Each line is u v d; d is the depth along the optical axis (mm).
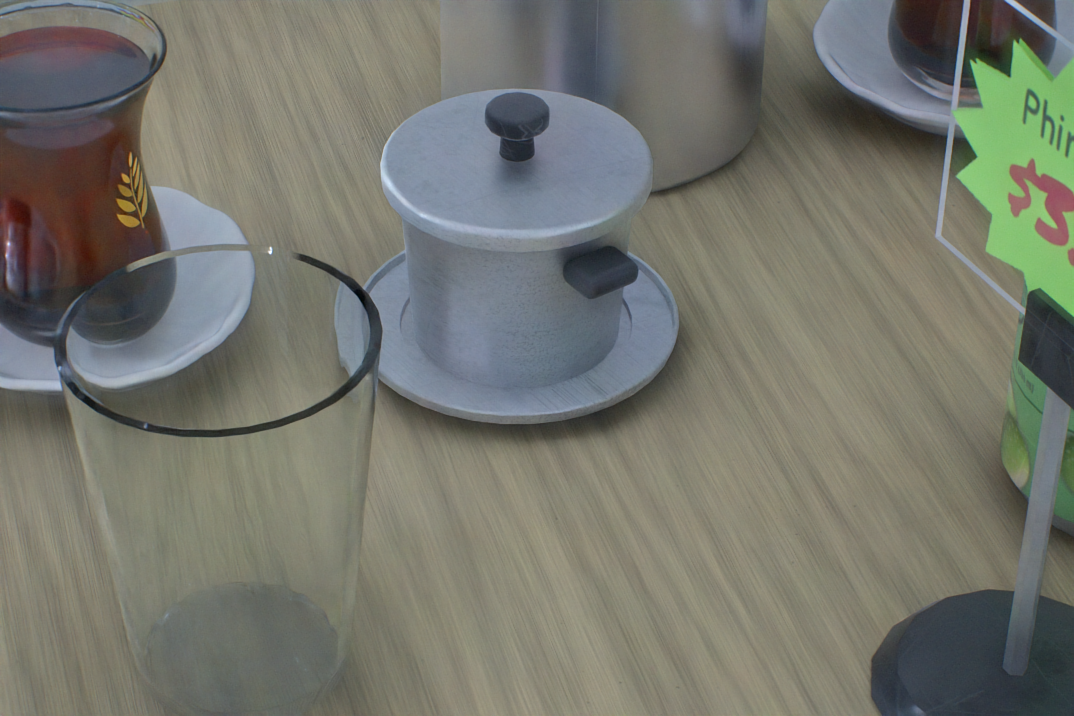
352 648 656
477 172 711
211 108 862
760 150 844
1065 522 684
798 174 833
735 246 800
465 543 689
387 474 711
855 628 664
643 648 657
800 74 883
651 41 786
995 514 700
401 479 710
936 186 828
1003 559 686
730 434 727
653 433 727
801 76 882
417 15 912
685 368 751
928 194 825
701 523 696
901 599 673
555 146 722
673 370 750
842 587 676
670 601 671
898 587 677
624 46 785
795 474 713
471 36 806
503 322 716
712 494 706
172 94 869
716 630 663
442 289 717
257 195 820
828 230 808
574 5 778
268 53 891
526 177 709
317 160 837
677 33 787
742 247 800
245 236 802
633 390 727
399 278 770
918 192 825
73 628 661
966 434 728
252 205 816
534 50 791
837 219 813
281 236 802
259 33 901
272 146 843
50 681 646
